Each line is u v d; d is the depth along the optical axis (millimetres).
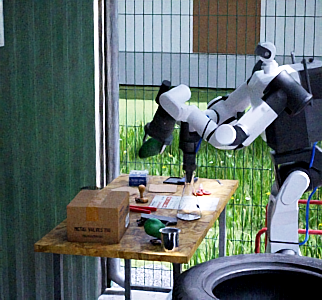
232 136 3279
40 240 3496
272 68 3496
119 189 4244
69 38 4125
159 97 3396
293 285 3009
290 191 3529
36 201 3787
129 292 4582
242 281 3014
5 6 3388
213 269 2851
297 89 3272
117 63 4847
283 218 3574
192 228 3652
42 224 3902
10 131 3487
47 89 3851
